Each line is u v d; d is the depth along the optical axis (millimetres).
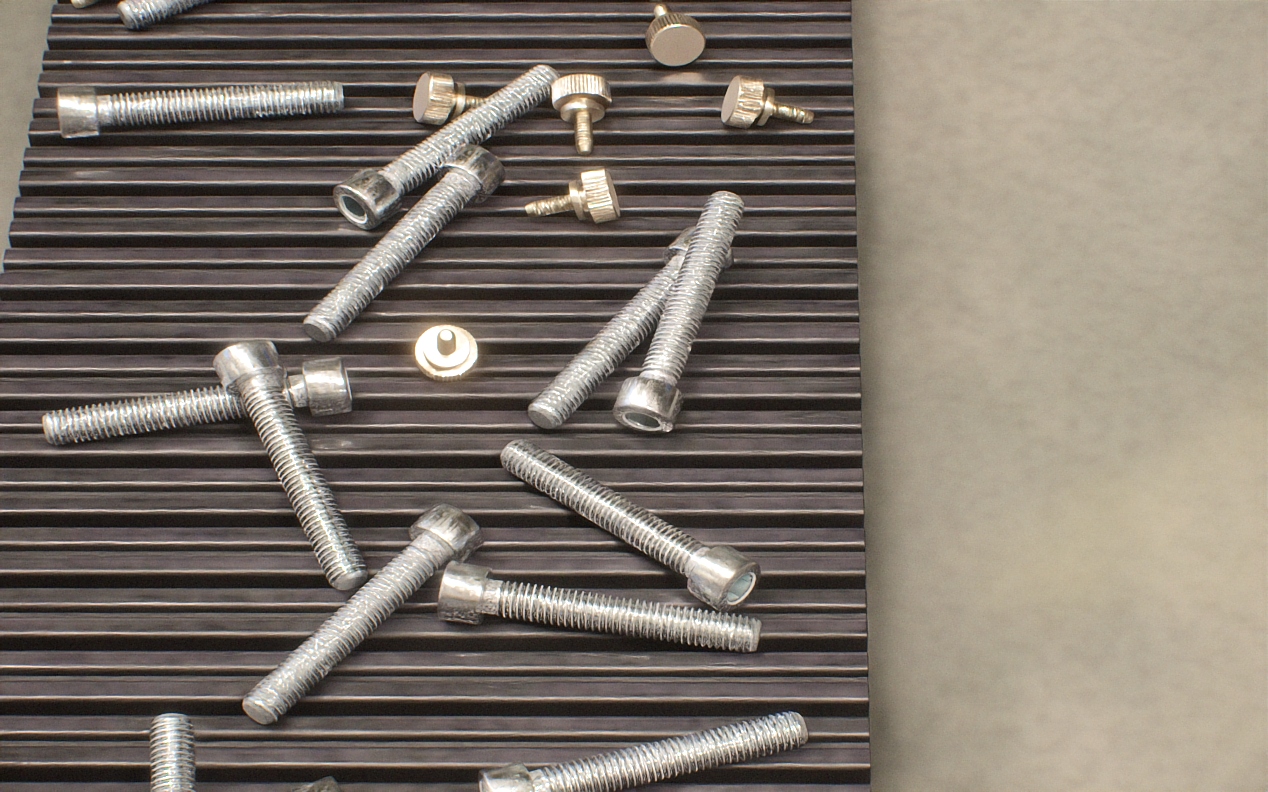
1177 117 798
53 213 751
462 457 704
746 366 718
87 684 667
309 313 721
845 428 707
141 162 761
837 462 704
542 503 695
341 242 746
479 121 755
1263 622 702
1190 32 816
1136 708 689
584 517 694
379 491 700
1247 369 747
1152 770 679
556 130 764
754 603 677
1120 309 759
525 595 668
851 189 754
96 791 651
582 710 665
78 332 727
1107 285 764
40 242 748
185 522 697
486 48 787
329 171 757
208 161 760
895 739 685
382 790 650
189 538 690
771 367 717
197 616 680
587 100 760
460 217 750
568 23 790
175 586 688
